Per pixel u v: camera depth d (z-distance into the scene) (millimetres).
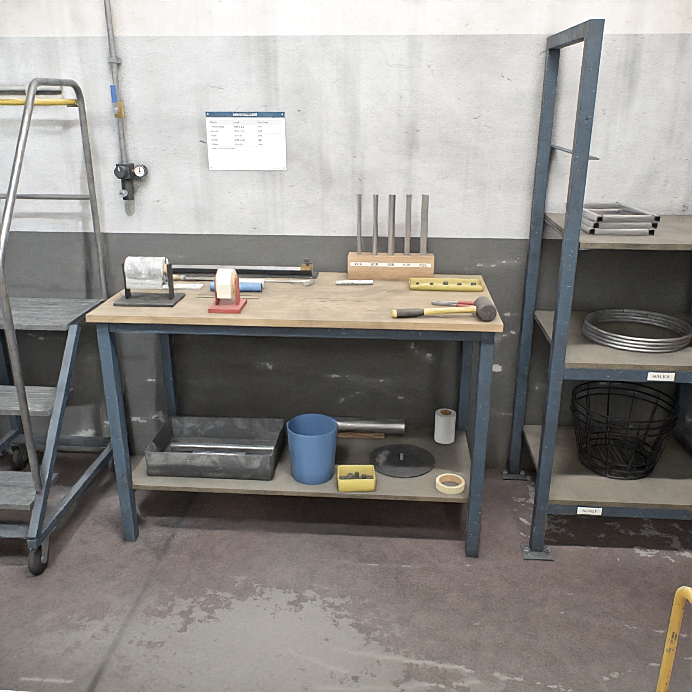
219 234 2679
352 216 2617
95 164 2620
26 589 2218
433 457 2582
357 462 2559
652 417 2812
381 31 2388
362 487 2360
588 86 1871
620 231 2125
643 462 2558
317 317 2124
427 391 2844
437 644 1996
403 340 2775
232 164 2580
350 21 2384
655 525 2555
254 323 2115
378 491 2371
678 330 2412
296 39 2417
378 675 1889
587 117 1879
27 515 2611
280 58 2442
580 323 2523
